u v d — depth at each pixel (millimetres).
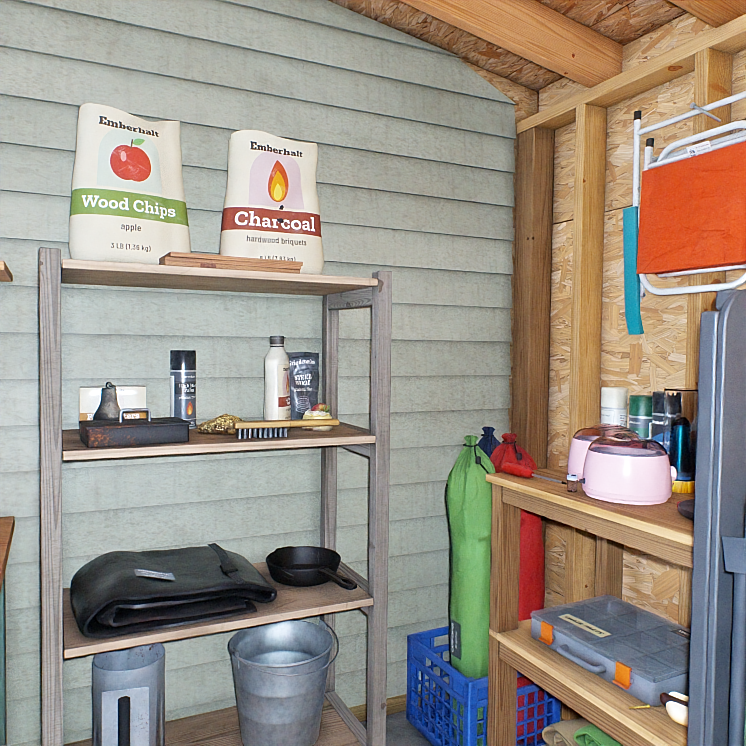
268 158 1678
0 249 1599
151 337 1760
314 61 1912
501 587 1636
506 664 1652
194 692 1838
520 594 1867
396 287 2061
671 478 1379
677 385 1759
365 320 2021
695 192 1533
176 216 1579
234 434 1592
